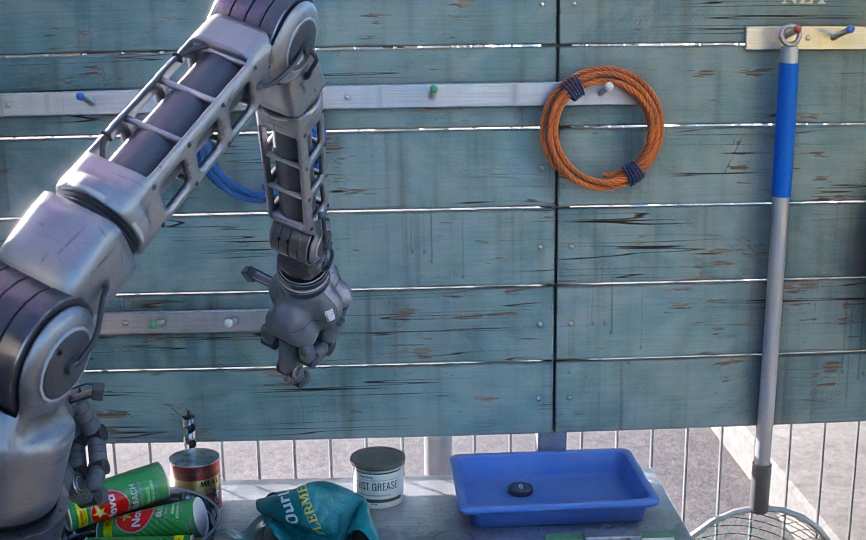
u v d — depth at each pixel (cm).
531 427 232.7
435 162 220.8
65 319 111.7
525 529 207.5
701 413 233.8
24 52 213.1
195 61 136.0
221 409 229.1
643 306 228.4
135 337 225.4
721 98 220.6
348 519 203.7
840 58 219.9
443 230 223.5
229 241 222.1
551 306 227.7
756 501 235.6
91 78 214.5
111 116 216.2
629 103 219.1
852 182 225.0
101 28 212.8
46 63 213.6
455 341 228.4
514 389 230.9
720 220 225.6
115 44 213.5
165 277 223.1
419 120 218.9
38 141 216.6
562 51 217.4
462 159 220.9
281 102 147.4
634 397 232.5
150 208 122.3
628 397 232.4
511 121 219.7
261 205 221.1
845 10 217.9
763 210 225.5
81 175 119.2
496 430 232.5
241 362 227.4
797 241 227.2
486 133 220.0
